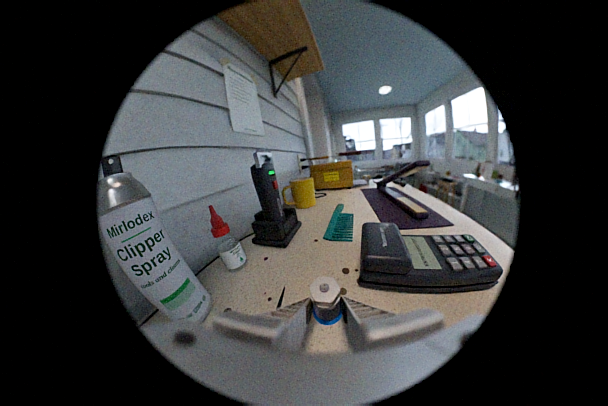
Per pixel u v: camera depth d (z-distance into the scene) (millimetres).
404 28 490
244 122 292
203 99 176
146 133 100
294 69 445
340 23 584
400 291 102
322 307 80
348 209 332
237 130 271
